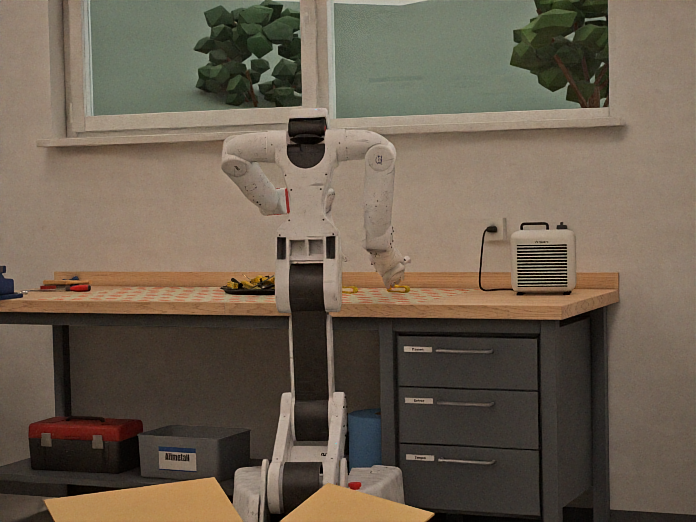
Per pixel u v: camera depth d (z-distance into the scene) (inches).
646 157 217.77
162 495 147.74
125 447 233.47
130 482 225.54
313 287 190.70
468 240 229.00
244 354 244.97
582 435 214.71
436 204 230.71
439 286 230.37
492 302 201.07
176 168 248.10
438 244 230.92
